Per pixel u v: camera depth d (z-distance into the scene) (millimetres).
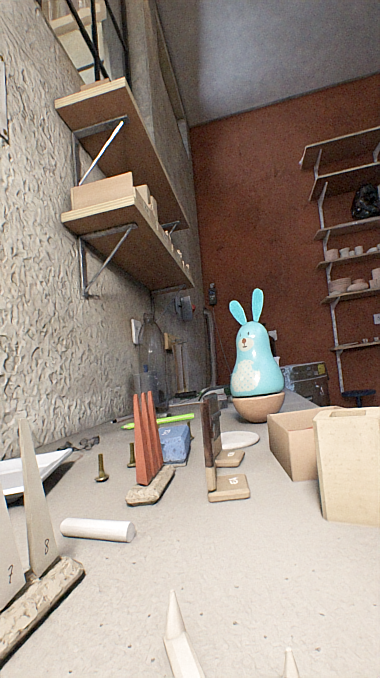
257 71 3032
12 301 613
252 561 161
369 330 3124
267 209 3383
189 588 147
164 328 1695
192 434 537
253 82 3143
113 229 860
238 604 133
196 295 2931
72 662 116
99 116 866
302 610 125
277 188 3380
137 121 901
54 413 707
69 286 818
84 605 146
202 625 125
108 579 163
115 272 1120
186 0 2379
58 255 781
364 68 3163
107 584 159
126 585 156
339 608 123
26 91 724
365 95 3259
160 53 2661
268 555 164
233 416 679
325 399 2395
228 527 200
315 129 3331
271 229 3364
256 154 3443
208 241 3491
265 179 3410
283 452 286
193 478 305
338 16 2644
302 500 223
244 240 3412
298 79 3181
